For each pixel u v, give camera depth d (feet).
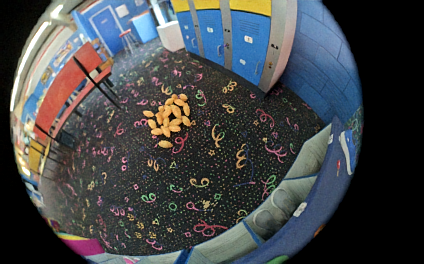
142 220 1.623
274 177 1.568
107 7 5.636
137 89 4.241
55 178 2.656
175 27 4.425
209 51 3.156
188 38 3.525
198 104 3.058
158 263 0.633
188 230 1.394
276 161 1.733
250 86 2.762
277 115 2.270
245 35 1.708
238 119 2.528
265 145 2.009
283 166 1.608
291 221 0.305
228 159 2.100
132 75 5.153
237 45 2.103
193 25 2.760
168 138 2.705
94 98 5.340
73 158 3.153
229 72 3.193
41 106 1.268
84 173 2.596
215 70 3.725
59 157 3.575
